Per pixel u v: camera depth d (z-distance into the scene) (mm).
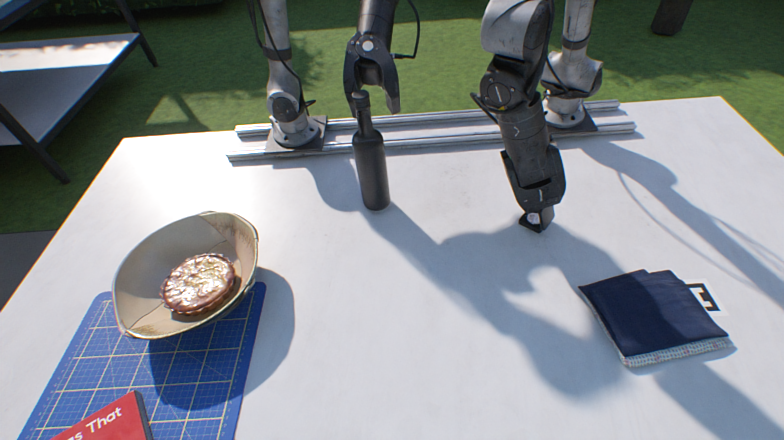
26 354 621
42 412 558
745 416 507
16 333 647
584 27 695
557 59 813
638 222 726
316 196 820
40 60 2467
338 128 965
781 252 666
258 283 681
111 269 723
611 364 560
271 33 736
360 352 592
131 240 768
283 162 899
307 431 524
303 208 799
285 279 687
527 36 441
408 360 580
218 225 713
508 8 444
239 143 957
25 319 663
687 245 687
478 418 523
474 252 702
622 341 559
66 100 2119
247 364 587
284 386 565
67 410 558
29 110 2071
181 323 612
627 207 752
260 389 564
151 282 666
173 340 620
